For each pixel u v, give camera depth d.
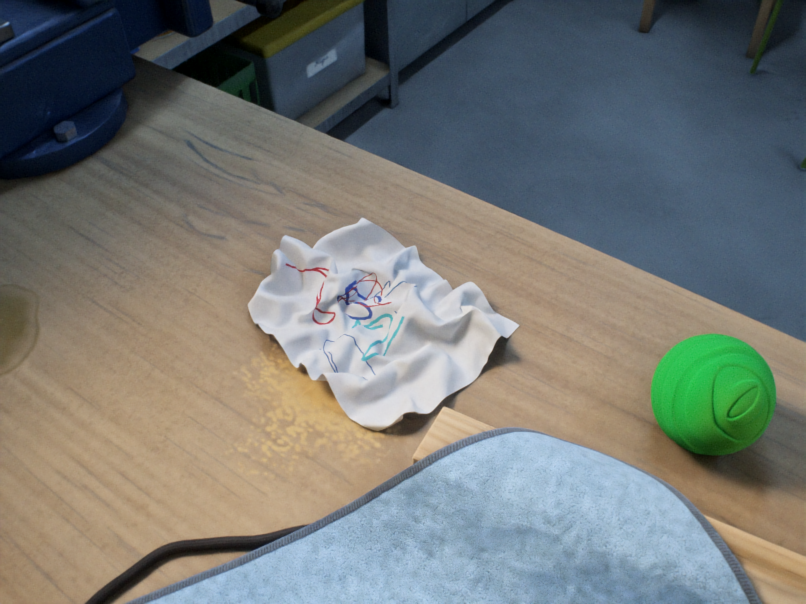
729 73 2.354
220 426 0.442
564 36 2.511
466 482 0.365
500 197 1.961
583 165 2.045
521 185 1.992
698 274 1.768
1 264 0.535
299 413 0.446
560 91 2.287
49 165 0.601
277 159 0.610
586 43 2.479
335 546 0.386
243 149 0.620
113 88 0.646
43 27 0.569
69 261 0.536
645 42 2.483
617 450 0.427
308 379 0.463
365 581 0.376
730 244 1.834
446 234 0.547
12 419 0.446
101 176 0.601
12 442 0.435
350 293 0.494
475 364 0.464
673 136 2.130
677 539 0.339
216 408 0.450
